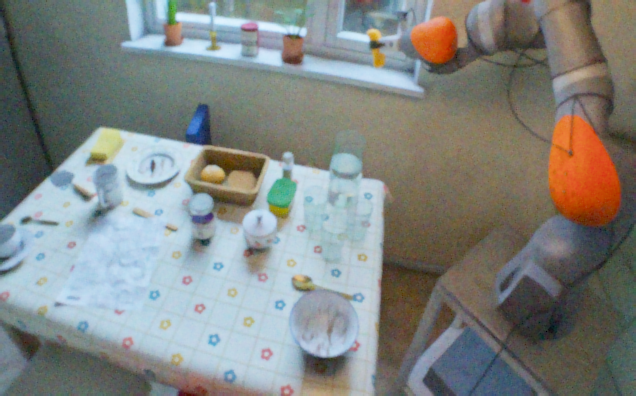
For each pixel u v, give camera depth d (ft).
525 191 5.230
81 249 2.930
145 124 5.849
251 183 3.683
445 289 3.150
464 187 5.397
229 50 5.044
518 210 5.424
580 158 2.228
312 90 5.042
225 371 2.320
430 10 4.209
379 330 5.466
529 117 4.639
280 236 3.312
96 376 3.054
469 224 5.731
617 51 3.953
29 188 6.327
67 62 5.474
